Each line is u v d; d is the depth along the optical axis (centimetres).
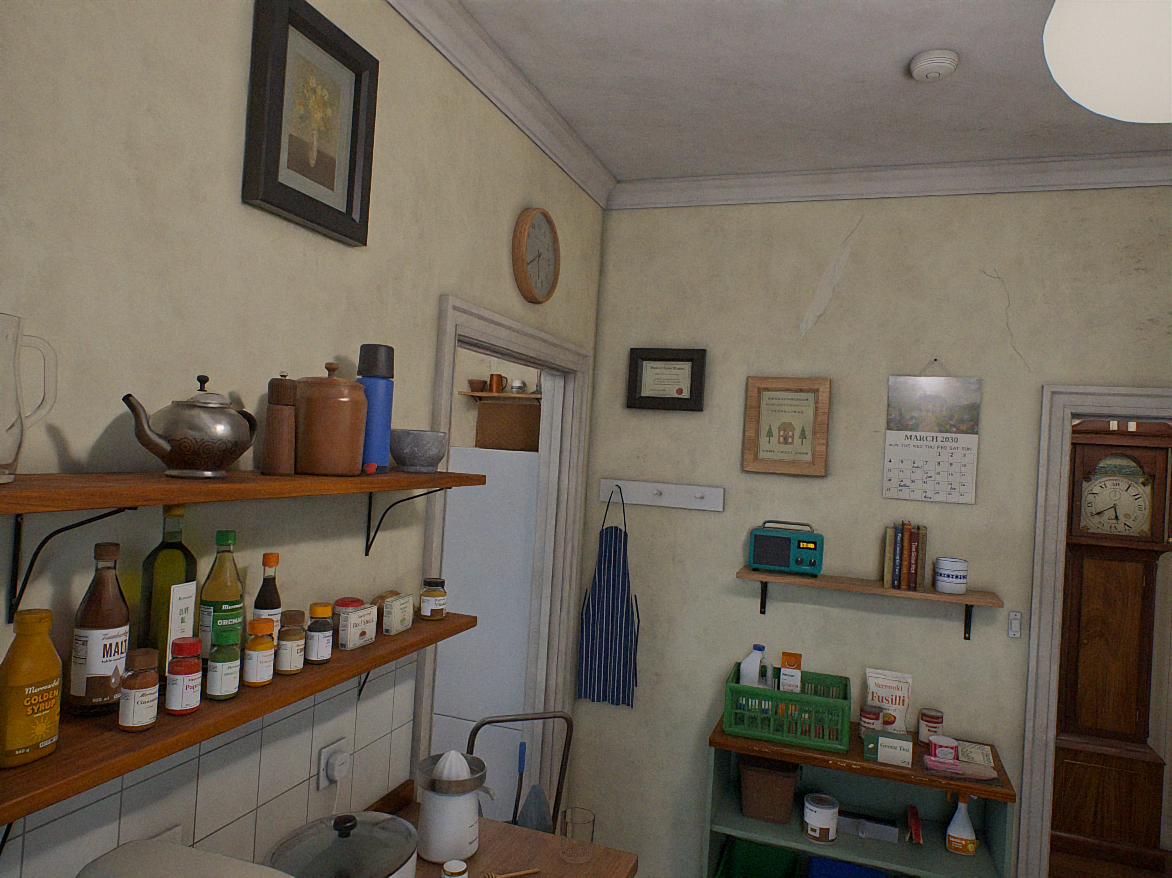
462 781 172.7
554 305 281.0
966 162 274.2
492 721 236.6
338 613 163.7
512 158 243.1
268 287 148.6
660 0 187.1
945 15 186.1
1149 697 382.1
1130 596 385.4
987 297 277.6
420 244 197.0
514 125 243.2
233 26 137.4
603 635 313.9
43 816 111.8
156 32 123.0
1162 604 402.0
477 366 535.3
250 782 150.0
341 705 175.4
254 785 151.1
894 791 278.8
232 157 138.7
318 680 131.6
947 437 279.6
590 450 324.4
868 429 289.1
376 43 175.8
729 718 263.8
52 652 96.2
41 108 106.9
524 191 252.5
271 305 149.6
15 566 106.2
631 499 316.1
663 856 308.8
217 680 118.2
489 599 325.8
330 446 142.1
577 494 308.4
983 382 277.1
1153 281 261.3
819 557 281.5
